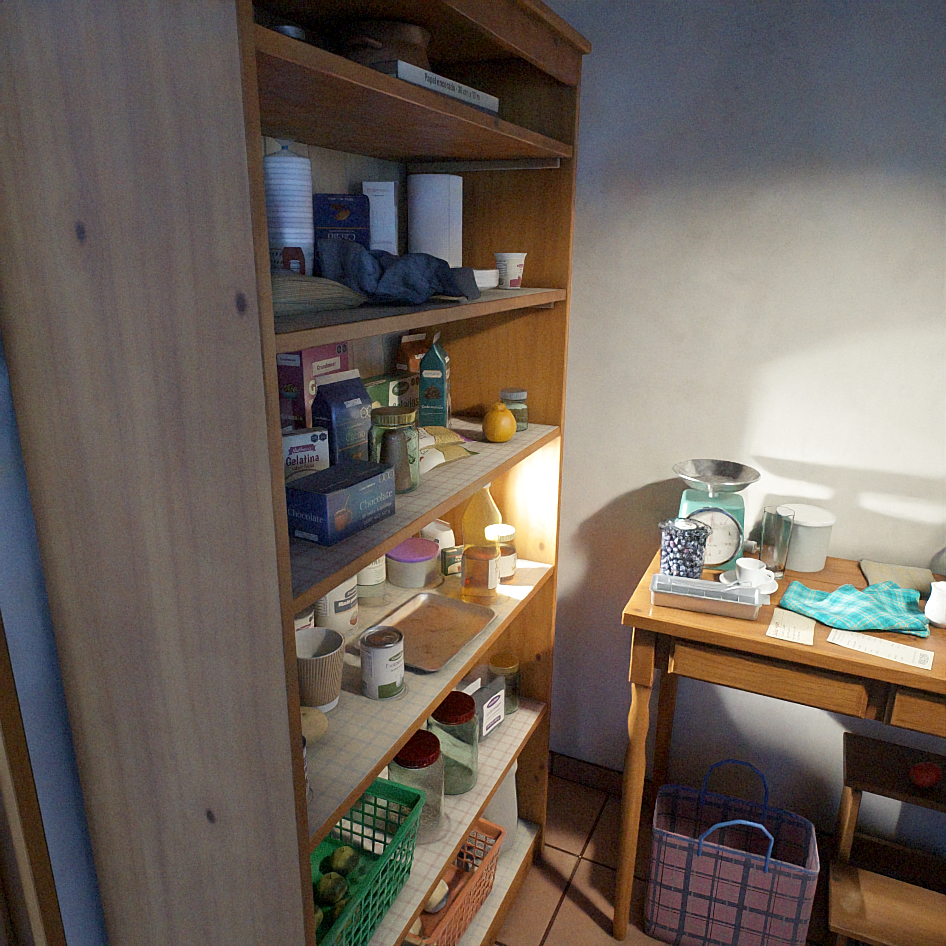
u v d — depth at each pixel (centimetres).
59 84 75.7
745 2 158.4
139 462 85.6
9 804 103.5
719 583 155.6
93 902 117.3
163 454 83.6
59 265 82.6
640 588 161.3
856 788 168.3
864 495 174.4
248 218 70.4
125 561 91.4
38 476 94.2
